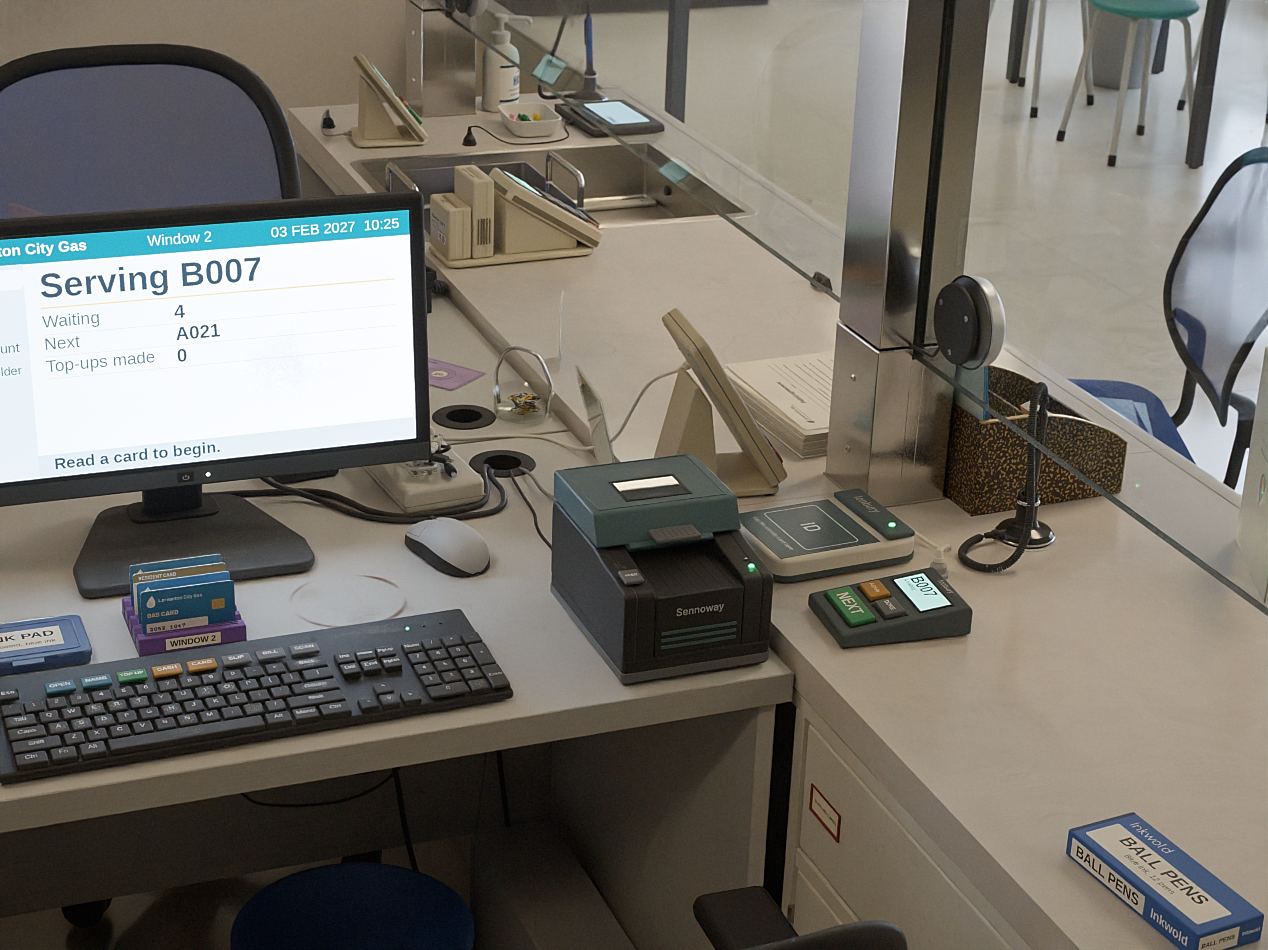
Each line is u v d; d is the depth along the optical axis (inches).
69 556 88.08
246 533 89.26
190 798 74.37
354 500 93.79
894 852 76.52
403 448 89.72
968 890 71.65
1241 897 66.30
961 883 72.04
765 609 80.80
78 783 73.01
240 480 95.24
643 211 141.31
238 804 100.85
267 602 85.11
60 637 80.74
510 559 89.21
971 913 71.81
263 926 100.83
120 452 85.78
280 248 85.64
